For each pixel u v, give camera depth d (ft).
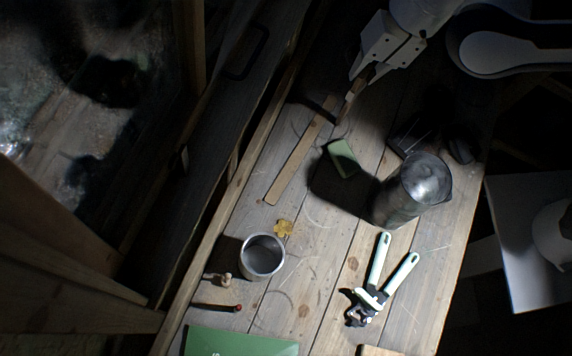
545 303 3.272
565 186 3.646
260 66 2.210
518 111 5.127
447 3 1.980
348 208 3.125
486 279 6.108
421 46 2.315
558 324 6.064
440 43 3.738
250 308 2.808
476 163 3.412
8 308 0.648
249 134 4.420
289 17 2.335
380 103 3.440
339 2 3.701
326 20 3.615
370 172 3.239
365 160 3.263
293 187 3.110
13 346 1.178
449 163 3.371
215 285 2.819
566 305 6.179
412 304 2.979
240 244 2.928
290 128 3.249
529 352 5.863
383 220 2.970
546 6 4.110
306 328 2.822
